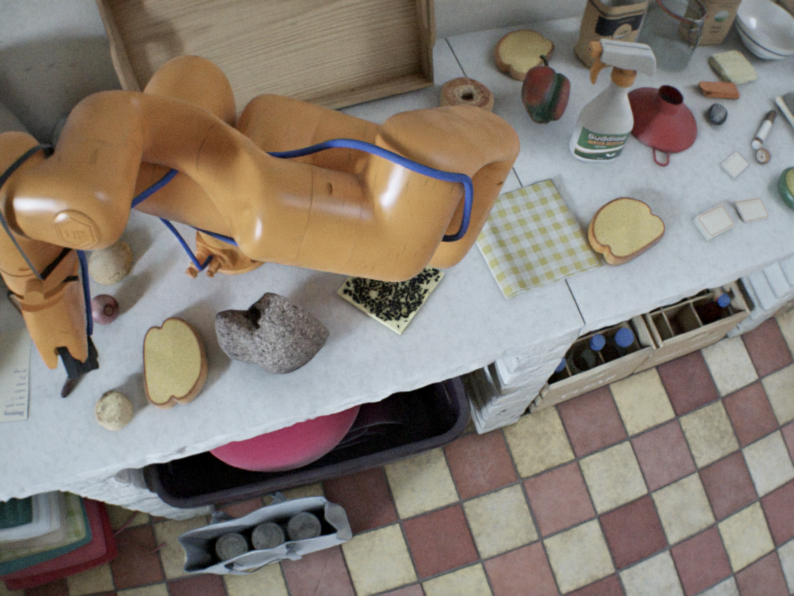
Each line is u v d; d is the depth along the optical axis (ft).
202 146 1.574
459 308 2.604
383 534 4.613
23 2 2.063
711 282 2.706
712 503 4.663
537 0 3.164
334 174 1.584
